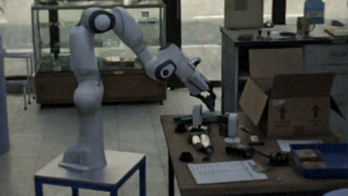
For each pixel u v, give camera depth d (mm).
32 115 6202
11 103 6584
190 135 3186
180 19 6861
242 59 5363
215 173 2821
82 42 2995
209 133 3332
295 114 3247
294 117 3251
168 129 3394
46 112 6291
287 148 3113
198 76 3251
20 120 6058
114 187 2965
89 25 2972
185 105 6495
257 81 3599
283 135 3268
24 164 5021
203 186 2701
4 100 5221
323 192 2786
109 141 5506
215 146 3151
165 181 4700
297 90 3195
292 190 2726
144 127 5852
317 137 3268
